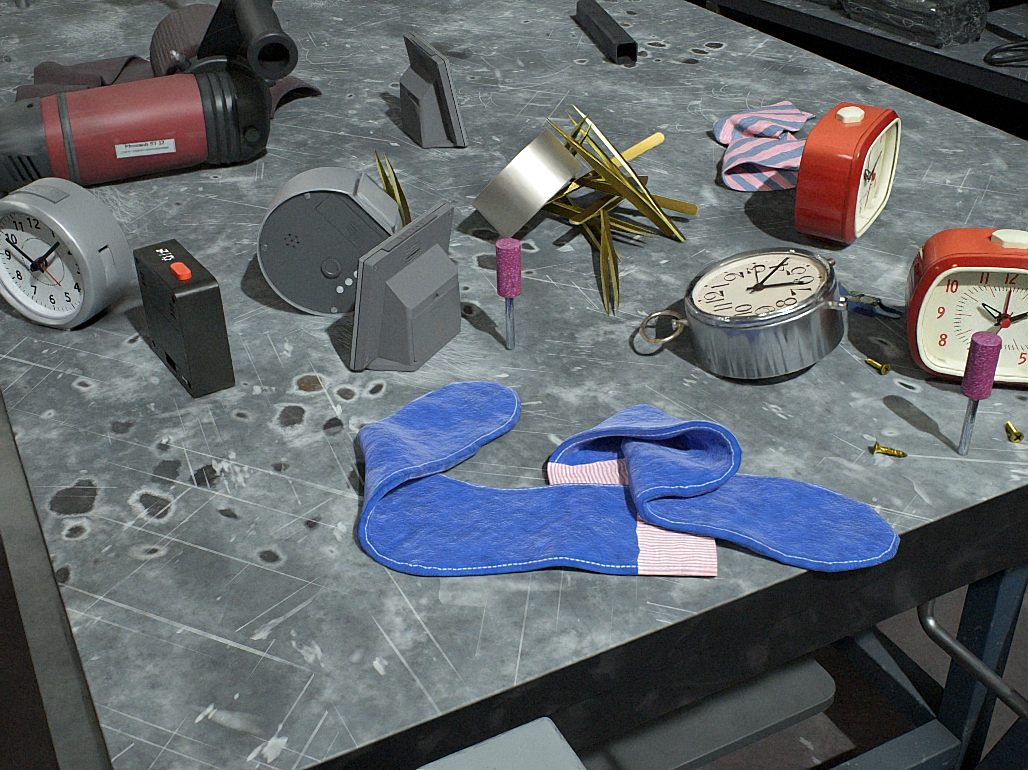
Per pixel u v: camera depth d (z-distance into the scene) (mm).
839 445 742
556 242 987
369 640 608
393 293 794
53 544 676
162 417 782
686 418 770
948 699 1340
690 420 697
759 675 1401
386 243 789
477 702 575
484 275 941
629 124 1210
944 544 696
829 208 932
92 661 600
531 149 935
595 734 635
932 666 1678
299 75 1358
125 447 754
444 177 1105
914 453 734
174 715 569
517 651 600
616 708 633
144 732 561
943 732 1349
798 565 647
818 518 673
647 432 700
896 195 1053
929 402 780
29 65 1406
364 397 797
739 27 1482
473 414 767
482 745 474
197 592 641
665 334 859
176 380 819
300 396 800
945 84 3599
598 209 980
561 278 934
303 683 585
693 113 1233
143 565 660
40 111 1050
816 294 773
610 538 660
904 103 1247
